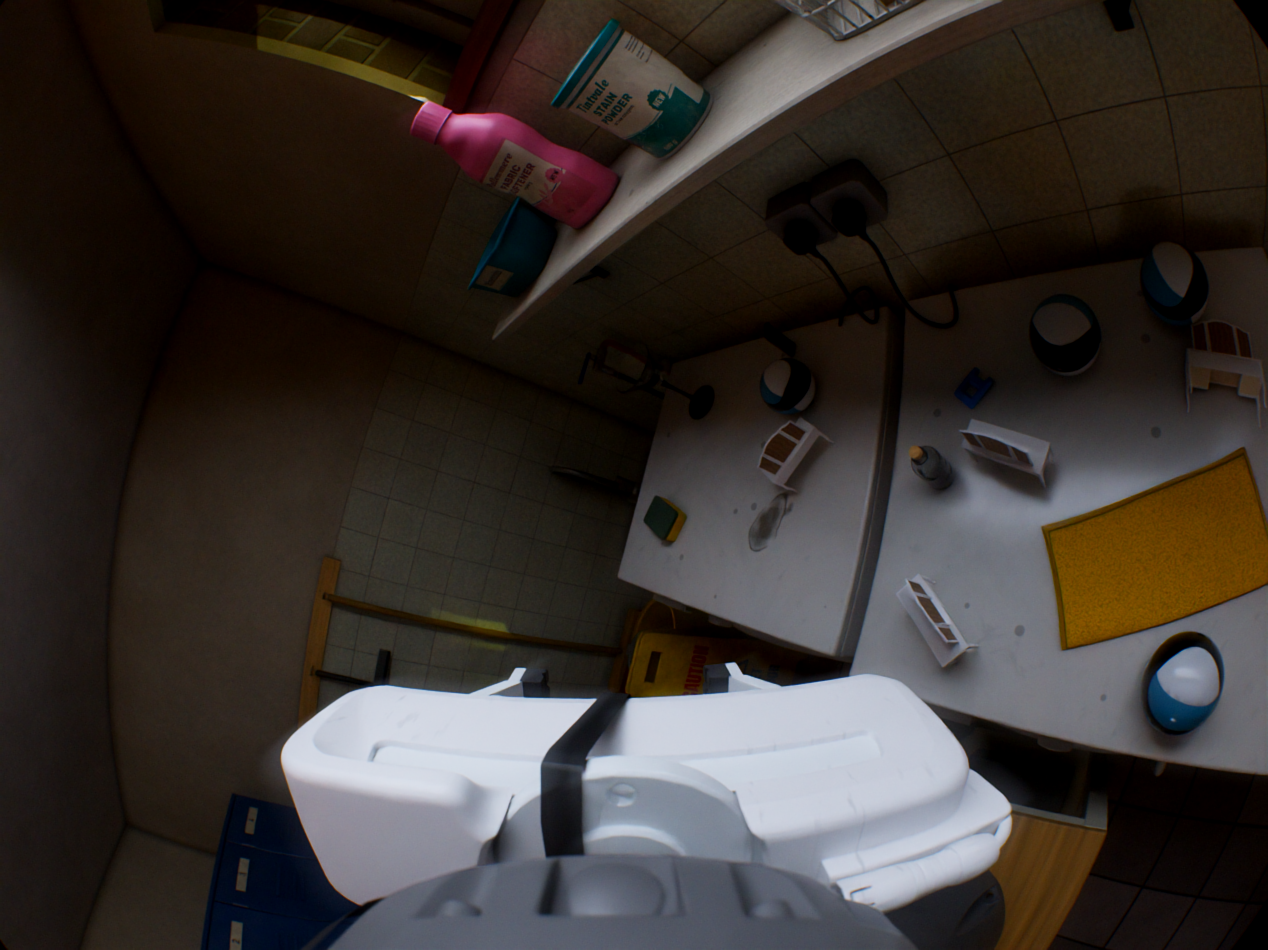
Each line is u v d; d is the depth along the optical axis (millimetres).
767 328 767
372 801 77
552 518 1897
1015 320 444
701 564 853
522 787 98
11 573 411
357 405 1500
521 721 129
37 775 346
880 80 195
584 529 1971
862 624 602
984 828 68
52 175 275
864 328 673
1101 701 253
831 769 93
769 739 112
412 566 1607
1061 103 217
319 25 385
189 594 1156
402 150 607
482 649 1741
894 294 673
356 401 1498
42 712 460
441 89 504
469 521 1721
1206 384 200
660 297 944
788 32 269
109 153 415
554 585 1902
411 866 76
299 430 1392
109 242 576
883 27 172
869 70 191
